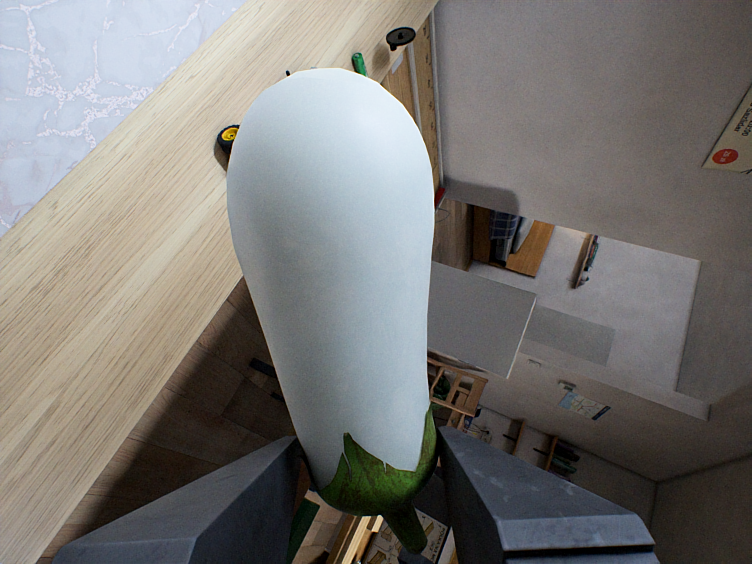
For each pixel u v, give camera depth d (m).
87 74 0.311
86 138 0.324
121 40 0.324
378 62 0.661
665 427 3.037
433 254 4.091
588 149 1.491
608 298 5.134
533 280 5.439
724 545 2.740
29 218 0.309
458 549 0.129
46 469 0.383
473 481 0.098
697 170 1.374
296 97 0.127
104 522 1.479
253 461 0.130
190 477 1.826
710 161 1.327
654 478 4.059
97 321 0.380
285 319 0.134
